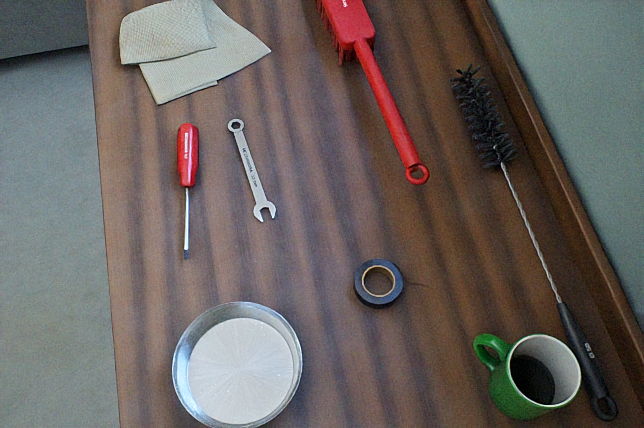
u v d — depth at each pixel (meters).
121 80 0.972
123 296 0.813
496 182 0.890
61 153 1.950
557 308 0.783
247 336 0.777
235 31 1.012
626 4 0.672
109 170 0.898
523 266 0.832
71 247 1.806
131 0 1.048
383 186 0.887
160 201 0.876
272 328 0.781
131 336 0.789
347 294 0.814
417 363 0.774
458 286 0.819
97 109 0.947
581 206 0.816
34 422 1.587
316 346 0.783
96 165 1.930
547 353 0.723
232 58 0.987
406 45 1.004
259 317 0.780
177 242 0.847
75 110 2.024
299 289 0.817
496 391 0.723
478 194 0.881
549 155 0.852
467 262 0.834
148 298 0.811
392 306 0.807
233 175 0.895
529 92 0.900
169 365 0.772
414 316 0.801
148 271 0.828
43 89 2.062
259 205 0.866
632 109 0.698
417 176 0.894
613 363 0.774
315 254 0.839
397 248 0.844
